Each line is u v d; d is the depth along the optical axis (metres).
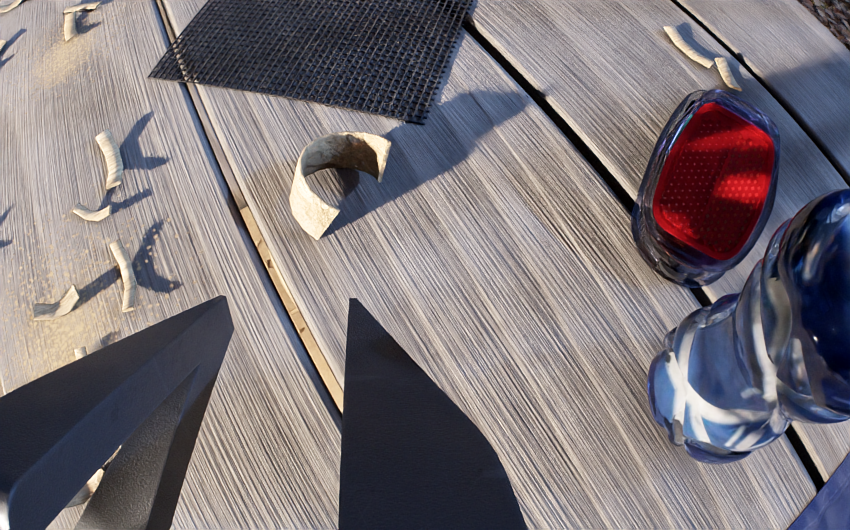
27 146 0.194
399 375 0.084
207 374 0.109
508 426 0.149
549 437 0.148
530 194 0.184
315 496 0.139
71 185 0.184
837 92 0.221
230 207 0.180
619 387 0.154
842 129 0.209
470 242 0.175
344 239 0.175
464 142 0.193
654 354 0.159
